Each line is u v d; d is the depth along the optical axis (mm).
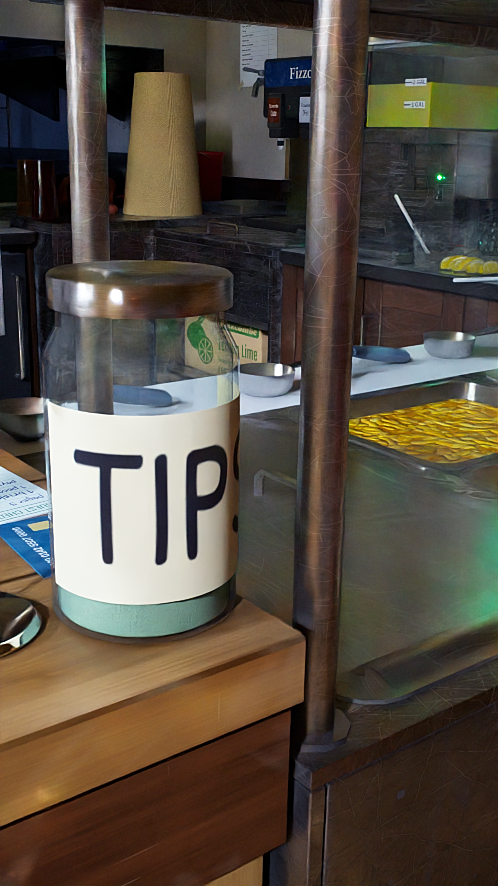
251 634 479
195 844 479
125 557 448
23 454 1003
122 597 454
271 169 3555
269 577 713
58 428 446
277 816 511
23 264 2872
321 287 459
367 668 593
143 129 3041
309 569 502
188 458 442
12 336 2907
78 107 616
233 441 465
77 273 444
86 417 433
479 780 604
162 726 435
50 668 444
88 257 644
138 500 440
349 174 445
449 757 578
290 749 524
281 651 469
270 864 552
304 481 491
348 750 524
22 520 610
